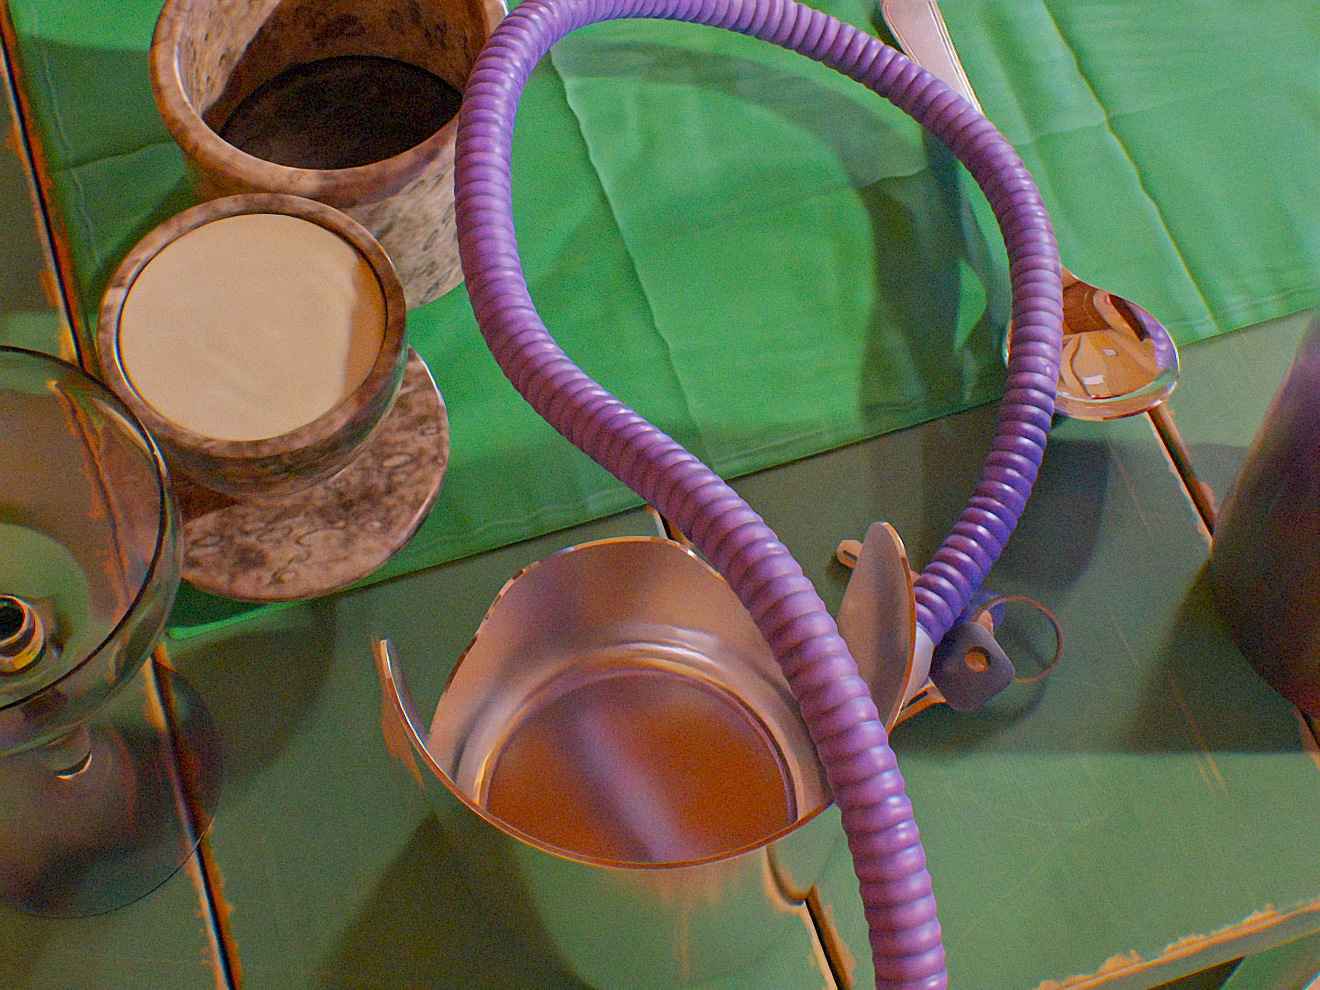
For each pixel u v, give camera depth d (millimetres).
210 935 632
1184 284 743
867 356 728
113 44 788
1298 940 909
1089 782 657
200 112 729
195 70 717
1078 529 698
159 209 753
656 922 545
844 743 503
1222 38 795
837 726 505
